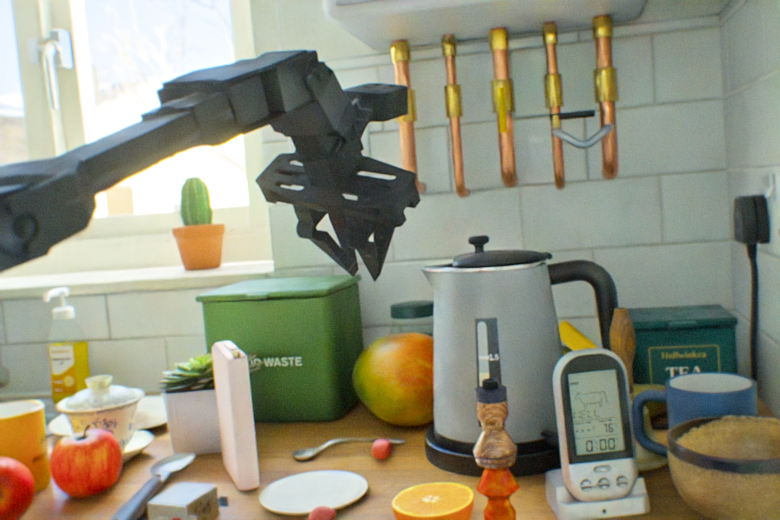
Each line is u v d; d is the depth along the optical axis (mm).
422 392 965
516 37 1173
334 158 659
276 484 830
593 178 1170
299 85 591
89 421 937
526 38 1171
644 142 1152
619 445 708
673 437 688
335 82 625
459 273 841
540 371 830
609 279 869
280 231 1273
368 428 1027
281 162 721
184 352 1326
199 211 1364
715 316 978
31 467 873
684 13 1134
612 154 1087
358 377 1019
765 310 955
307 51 607
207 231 1352
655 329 1082
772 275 912
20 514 783
